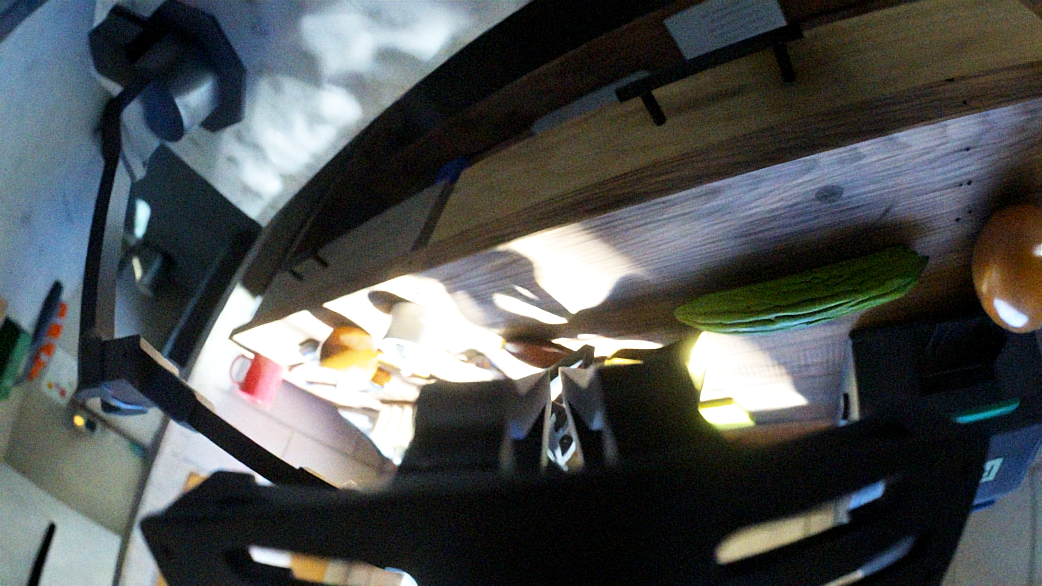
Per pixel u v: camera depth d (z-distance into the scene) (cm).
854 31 24.0
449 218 45.7
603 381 8.4
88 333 22.4
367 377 51.3
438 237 44.7
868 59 21.8
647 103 31.0
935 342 21.0
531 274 34.4
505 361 49.8
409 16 33.8
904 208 19.4
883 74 20.4
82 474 205.9
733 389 43.2
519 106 91.9
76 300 236.6
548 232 29.9
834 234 23.0
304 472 26.7
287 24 35.6
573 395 12.4
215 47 37.6
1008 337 19.2
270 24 35.7
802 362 35.8
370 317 49.2
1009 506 26.9
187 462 74.2
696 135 29.0
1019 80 10.8
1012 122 11.8
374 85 40.9
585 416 10.6
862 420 6.0
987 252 15.1
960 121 13.7
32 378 167.5
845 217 21.7
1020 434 15.6
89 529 182.0
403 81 39.9
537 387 12.6
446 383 9.0
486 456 7.2
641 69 77.6
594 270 32.1
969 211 17.3
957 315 23.5
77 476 201.0
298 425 100.2
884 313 27.2
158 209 236.8
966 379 20.7
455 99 127.6
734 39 66.2
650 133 32.5
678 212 25.4
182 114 37.6
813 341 32.6
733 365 39.0
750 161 21.7
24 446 162.5
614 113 37.8
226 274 210.0
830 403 41.5
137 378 22.1
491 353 48.9
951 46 17.0
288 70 40.6
